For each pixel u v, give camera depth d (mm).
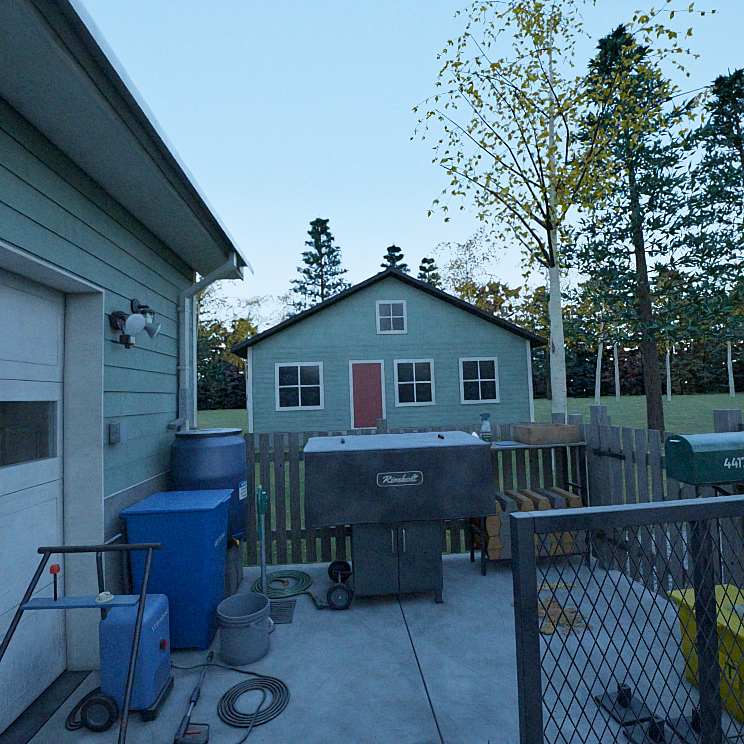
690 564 2393
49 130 1823
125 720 1230
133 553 2314
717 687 768
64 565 2205
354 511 2744
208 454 2945
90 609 2191
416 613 2713
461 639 2396
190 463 2924
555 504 3295
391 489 2755
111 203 2463
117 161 2103
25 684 1858
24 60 1427
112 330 2451
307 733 1733
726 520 2154
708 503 796
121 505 2479
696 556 806
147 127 2018
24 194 1738
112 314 2433
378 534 2807
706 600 789
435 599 2866
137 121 1946
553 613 2612
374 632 2507
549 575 3186
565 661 2141
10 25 1282
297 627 2589
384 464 2757
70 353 2279
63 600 1454
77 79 1538
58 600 1454
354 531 2797
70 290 2248
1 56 1400
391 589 2787
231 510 3007
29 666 1893
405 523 2825
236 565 3126
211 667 2200
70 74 1511
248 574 3417
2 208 1616
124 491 2522
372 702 1911
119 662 1800
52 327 2188
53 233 1934
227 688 2030
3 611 1765
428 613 2707
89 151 2002
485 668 2123
